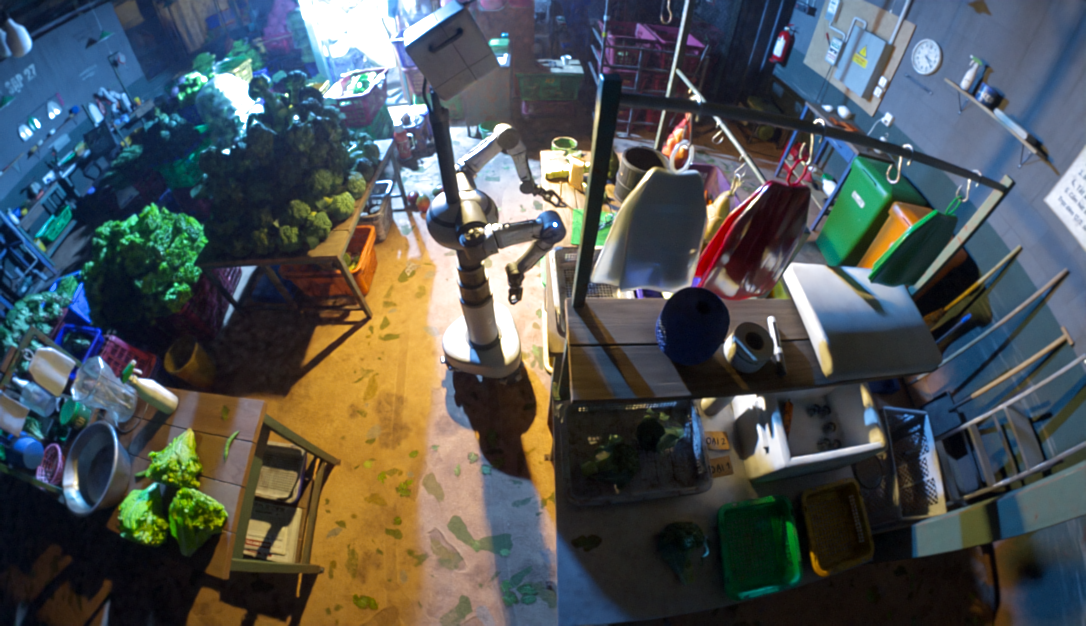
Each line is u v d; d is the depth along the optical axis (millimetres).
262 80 1733
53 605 856
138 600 1091
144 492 846
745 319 753
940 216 521
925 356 621
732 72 3681
